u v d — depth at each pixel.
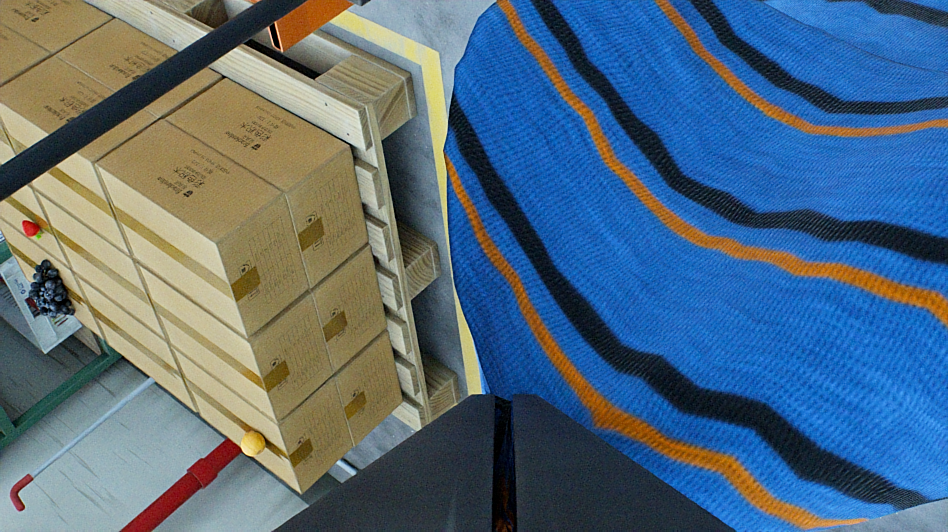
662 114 0.159
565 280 0.140
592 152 0.151
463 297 0.130
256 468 4.022
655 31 0.166
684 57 0.165
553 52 0.157
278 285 2.236
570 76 0.156
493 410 0.116
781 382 0.121
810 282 0.126
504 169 0.144
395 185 2.481
